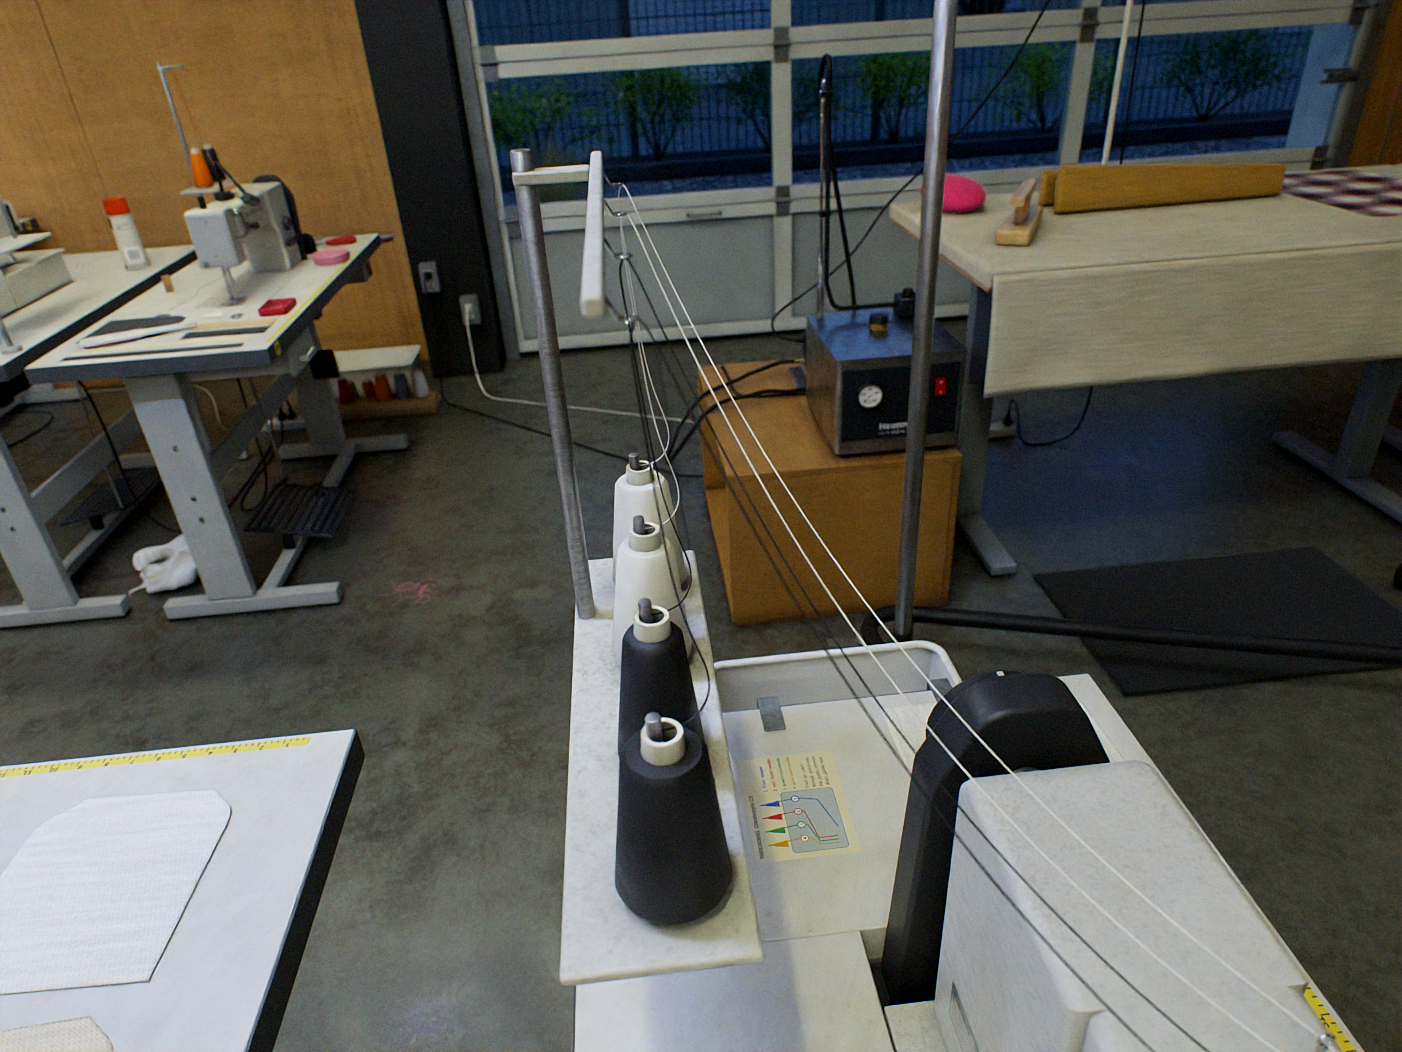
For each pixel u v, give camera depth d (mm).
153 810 850
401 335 4172
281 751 913
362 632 2381
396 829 1797
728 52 3678
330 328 4125
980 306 2361
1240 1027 394
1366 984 1420
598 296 313
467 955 1548
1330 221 2143
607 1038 642
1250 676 2039
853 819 800
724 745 597
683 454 3211
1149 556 2493
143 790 877
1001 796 512
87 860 802
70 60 3526
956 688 612
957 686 612
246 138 3717
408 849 1752
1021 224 2134
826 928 708
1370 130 4144
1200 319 2033
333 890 1678
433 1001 1479
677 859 456
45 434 3694
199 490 2302
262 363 2072
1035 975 444
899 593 1727
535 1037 1418
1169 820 491
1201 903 447
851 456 2162
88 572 2723
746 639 2267
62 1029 667
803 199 3990
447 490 3066
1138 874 463
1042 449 3094
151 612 2517
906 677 1141
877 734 889
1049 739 568
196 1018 671
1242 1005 402
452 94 3488
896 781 835
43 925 746
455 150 3585
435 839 1770
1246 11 3792
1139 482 2858
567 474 663
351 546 2774
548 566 2614
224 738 2054
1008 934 476
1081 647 2171
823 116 2061
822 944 696
